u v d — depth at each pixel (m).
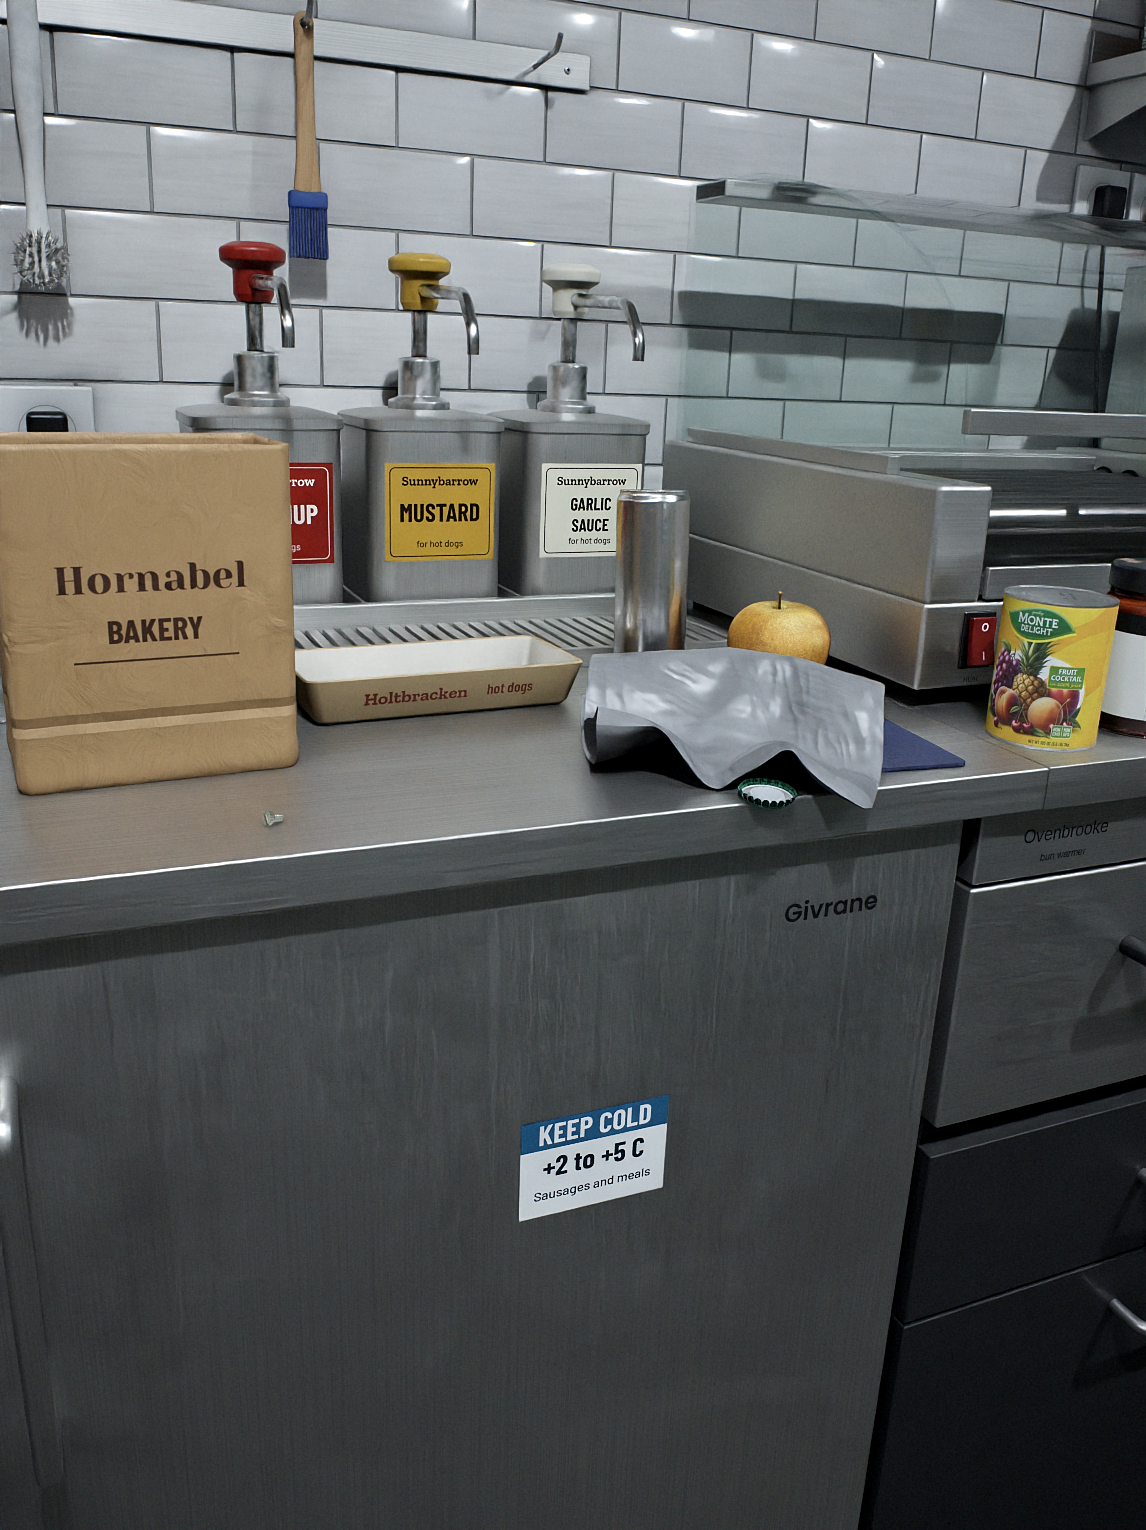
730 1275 0.860
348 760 0.772
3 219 1.090
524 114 1.237
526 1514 0.853
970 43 1.404
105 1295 0.675
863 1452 0.981
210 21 1.101
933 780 0.780
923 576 0.909
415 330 1.103
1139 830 0.889
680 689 0.834
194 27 1.097
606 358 1.350
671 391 1.389
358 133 1.182
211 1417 0.726
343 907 0.661
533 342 1.310
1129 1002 0.942
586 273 1.126
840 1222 0.888
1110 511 1.009
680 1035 0.778
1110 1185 1.003
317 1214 0.713
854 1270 0.910
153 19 1.083
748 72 1.318
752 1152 0.833
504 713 0.886
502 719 0.872
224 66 1.122
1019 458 1.366
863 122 1.384
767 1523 0.961
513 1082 0.739
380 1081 0.703
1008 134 1.458
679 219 1.332
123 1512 0.722
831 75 1.350
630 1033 0.762
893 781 0.774
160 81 1.105
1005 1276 0.984
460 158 1.228
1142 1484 1.169
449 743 0.813
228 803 0.691
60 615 0.669
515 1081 0.739
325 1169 0.706
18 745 0.680
